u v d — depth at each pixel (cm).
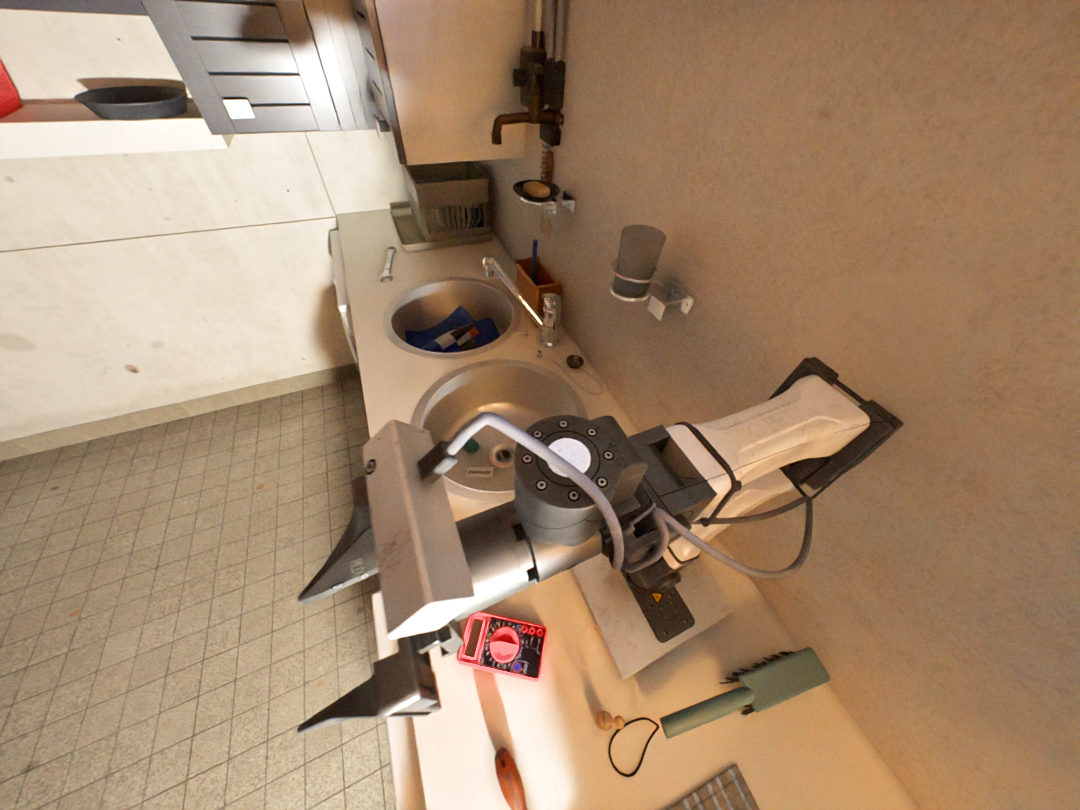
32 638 123.6
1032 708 33.8
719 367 57.5
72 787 102.1
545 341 102.3
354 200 151.0
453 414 98.9
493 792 45.3
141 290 142.9
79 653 121.7
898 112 31.3
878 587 43.9
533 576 22.7
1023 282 27.6
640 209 64.4
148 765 105.8
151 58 105.7
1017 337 28.6
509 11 79.9
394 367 93.8
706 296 56.1
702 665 55.3
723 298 53.2
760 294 47.7
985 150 27.5
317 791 104.4
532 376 97.6
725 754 48.9
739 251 48.8
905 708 44.9
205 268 146.4
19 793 100.9
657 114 55.2
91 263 131.4
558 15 67.9
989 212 28.2
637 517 21.5
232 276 152.2
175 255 139.6
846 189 36.1
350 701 18.7
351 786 105.4
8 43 94.9
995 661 35.4
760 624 59.5
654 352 71.9
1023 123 25.7
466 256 134.4
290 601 135.3
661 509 21.7
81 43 99.3
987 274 29.1
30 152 95.5
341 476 170.2
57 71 100.8
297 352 187.7
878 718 48.6
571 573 63.0
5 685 115.3
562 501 16.8
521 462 18.1
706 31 44.8
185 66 88.2
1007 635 34.0
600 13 60.4
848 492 44.1
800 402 31.1
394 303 112.1
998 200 27.6
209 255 144.0
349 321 123.7
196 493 160.6
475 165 136.6
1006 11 25.1
